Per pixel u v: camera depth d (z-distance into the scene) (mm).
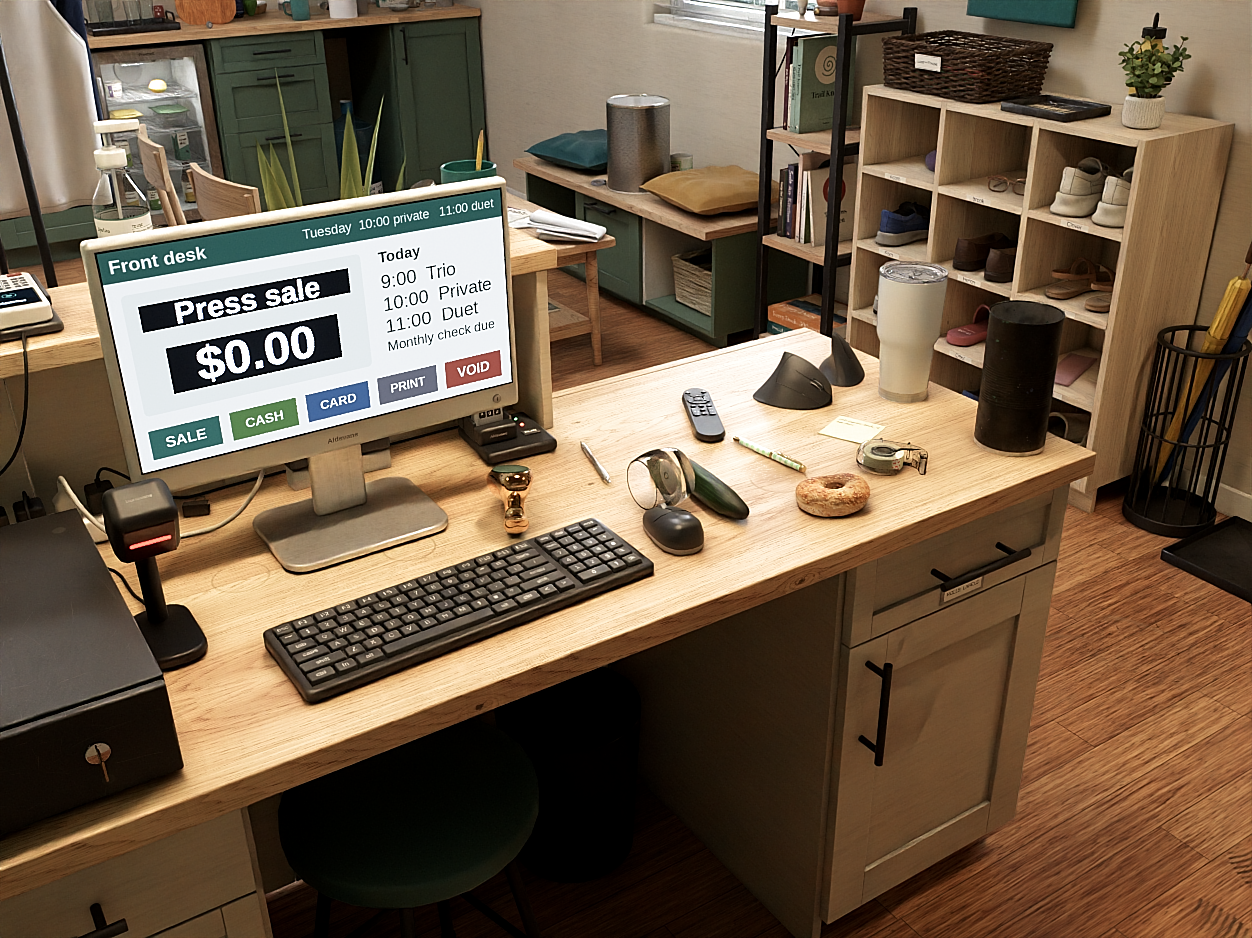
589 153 4654
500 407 1634
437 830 1480
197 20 5333
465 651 1332
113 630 1182
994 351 1700
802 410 1897
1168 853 2082
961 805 1964
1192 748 2324
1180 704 2444
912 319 1842
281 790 1183
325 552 1501
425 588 1403
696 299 4337
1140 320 2936
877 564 1599
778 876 1926
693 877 2047
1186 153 2790
